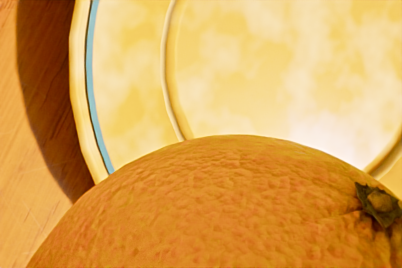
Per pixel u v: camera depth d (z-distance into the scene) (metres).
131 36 0.345
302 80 0.383
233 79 0.371
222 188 0.107
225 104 0.371
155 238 0.105
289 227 0.102
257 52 0.374
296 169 0.110
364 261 0.102
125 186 0.114
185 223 0.105
